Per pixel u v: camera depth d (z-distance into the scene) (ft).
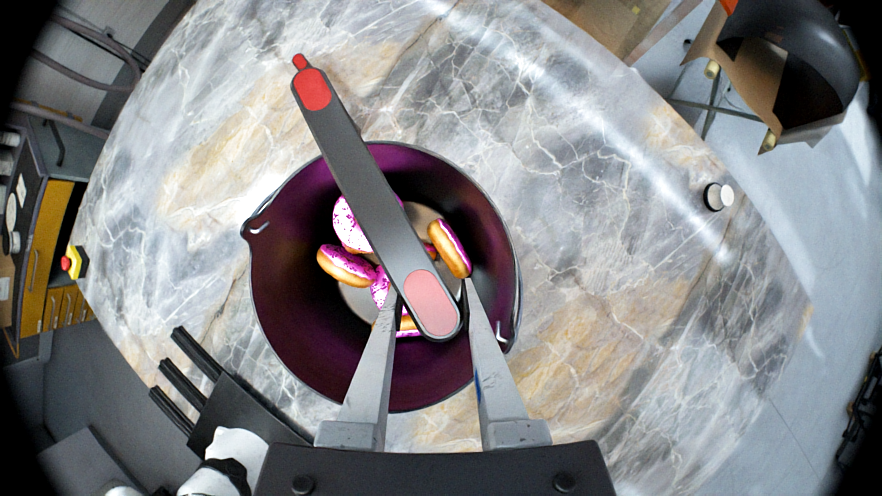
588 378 2.043
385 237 0.608
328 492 0.230
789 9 1.941
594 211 2.002
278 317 1.422
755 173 4.892
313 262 1.790
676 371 2.041
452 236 1.657
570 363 2.039
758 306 2.020
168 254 2.028
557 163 1.992
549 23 1.953
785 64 2.861
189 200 2.012
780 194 4.900
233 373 2.058
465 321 0.570
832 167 4.846
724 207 1.993
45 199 1.960
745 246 2.002
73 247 1.902
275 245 1.436
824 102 2.194
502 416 0.360
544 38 1.958
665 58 4.827
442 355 1.630
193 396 1.969
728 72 2.917
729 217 1.995
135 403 5.155
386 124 1.988
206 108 1.985
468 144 1.991
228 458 1.642
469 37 1.962
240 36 1.962
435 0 1.951
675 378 2.043
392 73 1.975
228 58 1.969
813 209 4.900
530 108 1.979
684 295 2.019
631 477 2.077
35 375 4.835
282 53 1.969
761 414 5.092
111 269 2.037
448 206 1.786
